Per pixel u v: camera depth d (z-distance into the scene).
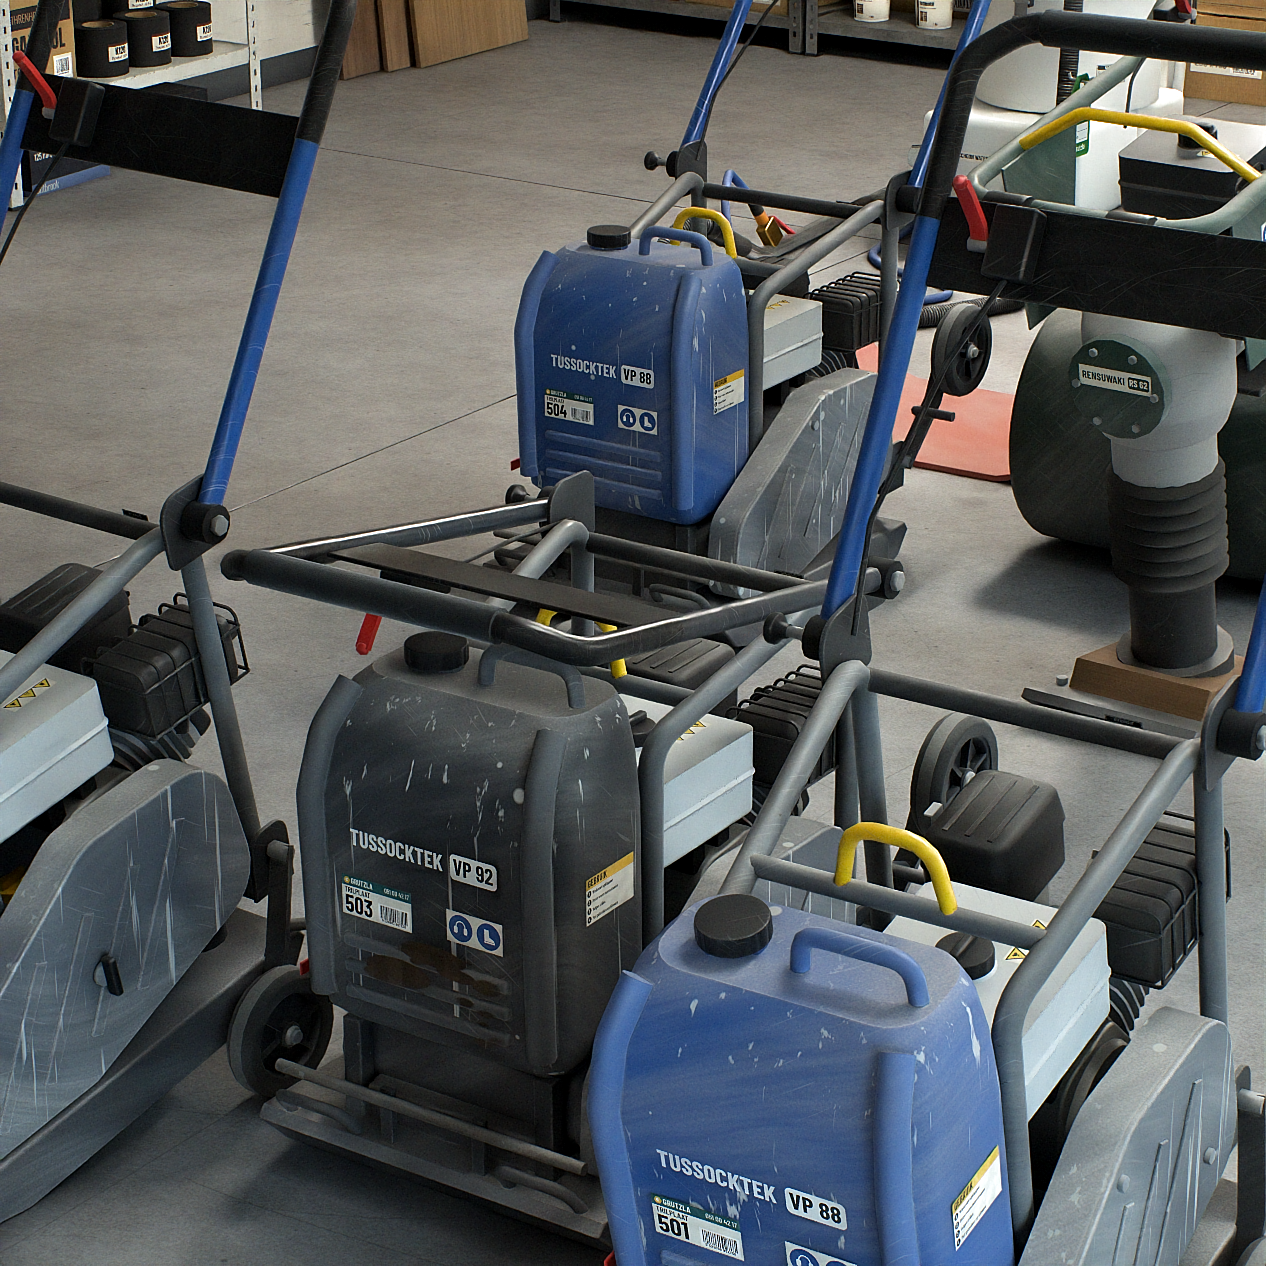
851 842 2.910
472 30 9.256
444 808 3.307
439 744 3.317
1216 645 4.766
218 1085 3.763
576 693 3.298
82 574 3.742
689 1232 2.865
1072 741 4.685
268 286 3.503
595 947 3.342
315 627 5.113
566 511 3.789
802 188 7.782
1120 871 2.891
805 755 3.070
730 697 3.786
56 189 7.782
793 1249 2.799
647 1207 2.884
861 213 5.138
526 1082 3.443
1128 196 4.682
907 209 5.168
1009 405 6.138
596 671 3.492
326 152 8.147
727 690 3.448
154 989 3.602
